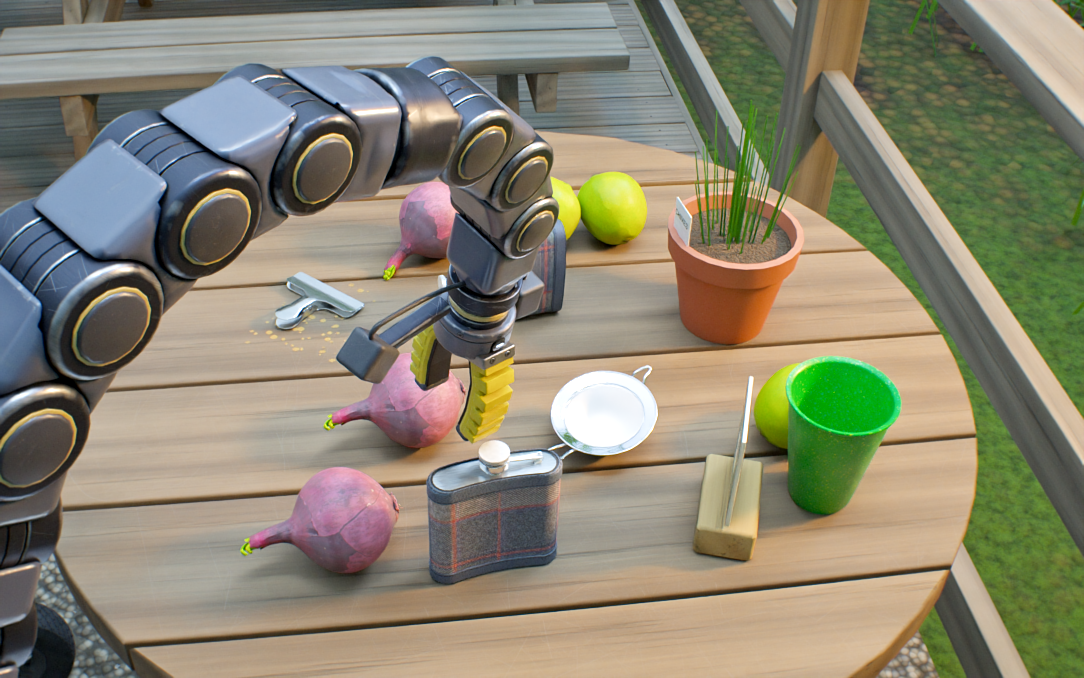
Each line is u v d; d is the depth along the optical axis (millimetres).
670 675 834
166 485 953
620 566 907
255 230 511
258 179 502
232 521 927
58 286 455
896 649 881
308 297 1121
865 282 1186
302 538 861
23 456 467
